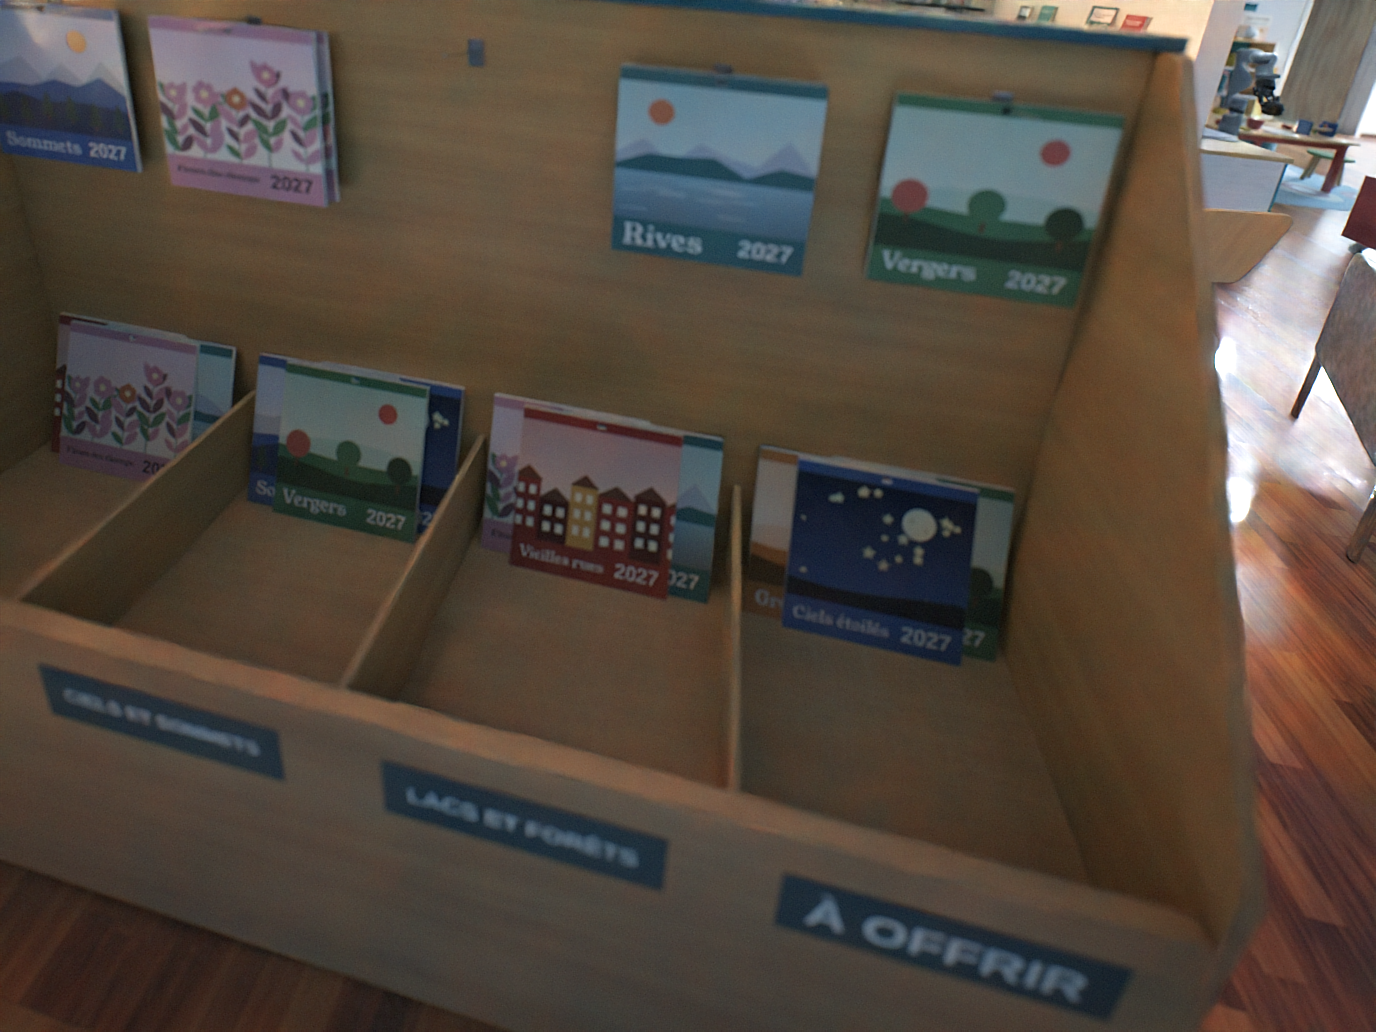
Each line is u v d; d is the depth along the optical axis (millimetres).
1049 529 704
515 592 801
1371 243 2927
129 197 869
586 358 813
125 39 800
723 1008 564
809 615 780
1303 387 1759
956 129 636
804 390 772
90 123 815
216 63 736
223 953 696
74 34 785
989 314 706
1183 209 550
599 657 734
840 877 491
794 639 771
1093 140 617
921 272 680
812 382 767
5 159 876
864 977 519
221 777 599
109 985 669
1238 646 465
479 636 746
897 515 765
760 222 673
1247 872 434
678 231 691
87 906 722
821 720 689
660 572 806
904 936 496
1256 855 435
